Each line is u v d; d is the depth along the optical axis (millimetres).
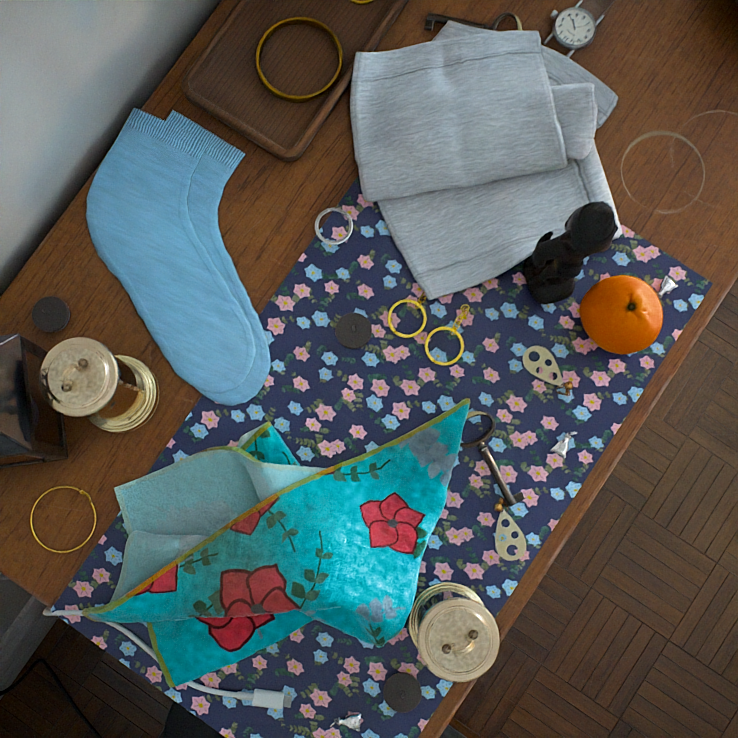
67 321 701
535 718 1495
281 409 694
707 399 1558
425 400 694
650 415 1555
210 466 673
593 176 697
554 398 694
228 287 703
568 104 681
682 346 700
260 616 667
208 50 715
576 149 680
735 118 722
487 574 678
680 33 731
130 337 703
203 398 695
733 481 1541
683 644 1508
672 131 721
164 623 665
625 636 1510
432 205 707
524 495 685
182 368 695
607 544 1529
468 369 697
